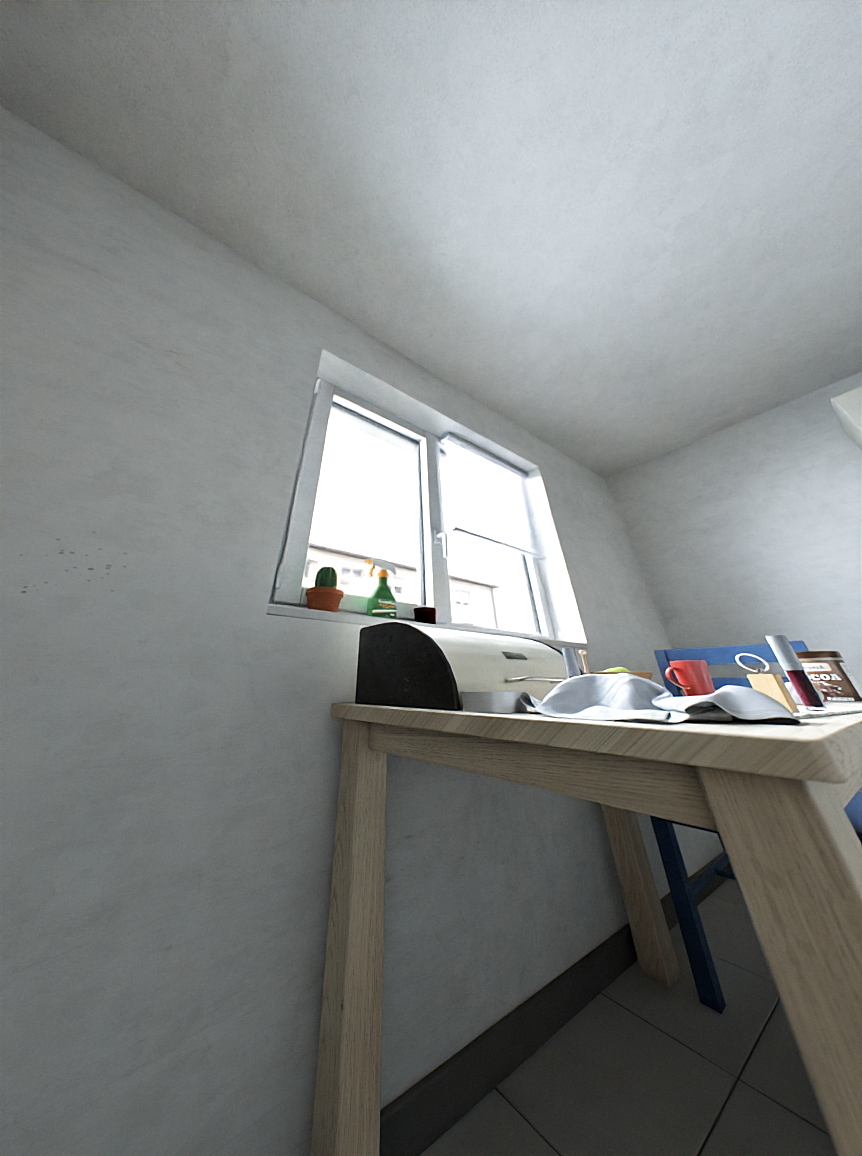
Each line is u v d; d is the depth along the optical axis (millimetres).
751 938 922
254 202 1047
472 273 1227
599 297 1302
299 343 1149
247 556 739
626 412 1848
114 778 491
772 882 224
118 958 428
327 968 498
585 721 326
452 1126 527
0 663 476
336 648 764
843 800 321
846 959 196
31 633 506
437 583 1174
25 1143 349
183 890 483
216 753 567
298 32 775
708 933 941
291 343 1126
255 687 641
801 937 209
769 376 1633
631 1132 520
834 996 195
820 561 1517
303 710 671
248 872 528
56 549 563
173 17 758
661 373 1618
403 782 721
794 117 891
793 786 230
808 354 1525
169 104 871
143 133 917
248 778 577
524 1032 637
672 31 774
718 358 1544
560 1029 677
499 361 1558
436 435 1626
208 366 896
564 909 808
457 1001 610
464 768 451
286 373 1051
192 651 609
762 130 911
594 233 1118
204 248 1083
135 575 609
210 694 597
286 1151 438
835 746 229
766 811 235
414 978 589
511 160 963
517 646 705
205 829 521
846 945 197
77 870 439
